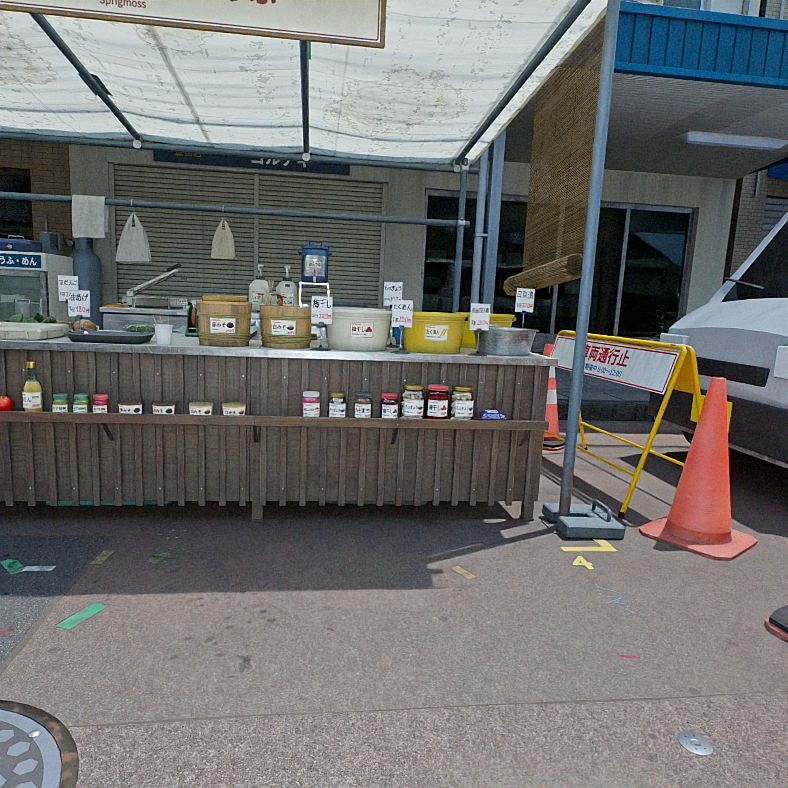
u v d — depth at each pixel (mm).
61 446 2345
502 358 2481
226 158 7335
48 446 2324
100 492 2386
